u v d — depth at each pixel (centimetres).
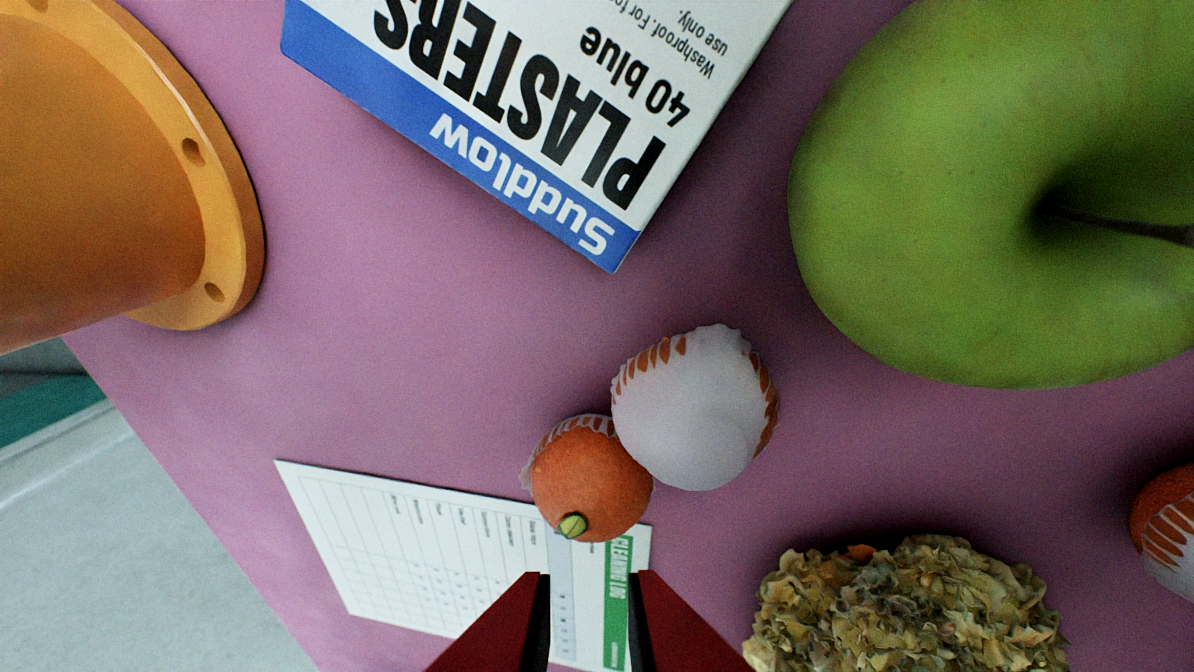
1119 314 6.6
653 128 9.7
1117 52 5.1
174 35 13.6
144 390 23.2
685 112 9.4
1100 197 6.7
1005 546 16.7
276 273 17.5
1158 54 5.0
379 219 15.3
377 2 9.6
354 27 9.9
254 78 13.8
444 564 25.1
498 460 20.2
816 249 8.3
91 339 22.0
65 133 12.1
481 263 15.3
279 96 13.9
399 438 20.8
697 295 14.3
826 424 15.7
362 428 21.0
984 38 5.9
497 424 19.0
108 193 12.9
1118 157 6.1
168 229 14.7
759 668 18.2
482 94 10.1
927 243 6.5
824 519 17.9
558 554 22.4
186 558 74.4
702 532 19.7
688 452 11.9
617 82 9.4
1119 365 6.8
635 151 10.0
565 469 14.6
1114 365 6.8
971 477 15.5
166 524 82.1
